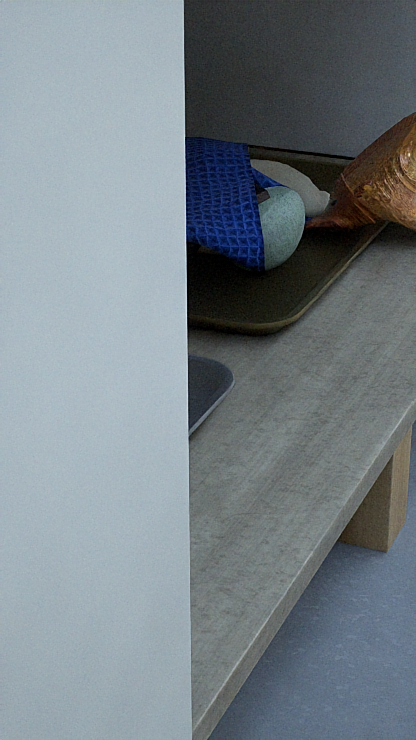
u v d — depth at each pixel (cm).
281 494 82.7
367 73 136.4
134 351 41.8
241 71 141.6
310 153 143.3
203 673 67.8
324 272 113.2
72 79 35.5
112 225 39.0
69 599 40.6
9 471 36.0
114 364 40.7
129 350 41.4
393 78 135.5
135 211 40.2
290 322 101.3
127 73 38.2
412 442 112.7
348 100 138.3
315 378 96.5
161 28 39.7
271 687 85.3
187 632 50.1
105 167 38.0
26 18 33.0
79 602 41.3
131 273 40.7
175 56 40.9
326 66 137.8
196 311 106.3
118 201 39.1
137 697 46.8
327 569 96.6
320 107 139.7
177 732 50.9
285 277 112.3
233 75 142.1
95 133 37.1
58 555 39.4
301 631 90.3
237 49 140.8
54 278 36.4
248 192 109.8
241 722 82.4
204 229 107.0
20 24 32.8
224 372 93.2
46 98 34.5
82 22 35.5
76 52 35.4
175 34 40.6
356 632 90.2
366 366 98.1
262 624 71.3
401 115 136.7
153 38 39.3
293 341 101.9
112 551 42.8
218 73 142.7
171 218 42.6
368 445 88.0
